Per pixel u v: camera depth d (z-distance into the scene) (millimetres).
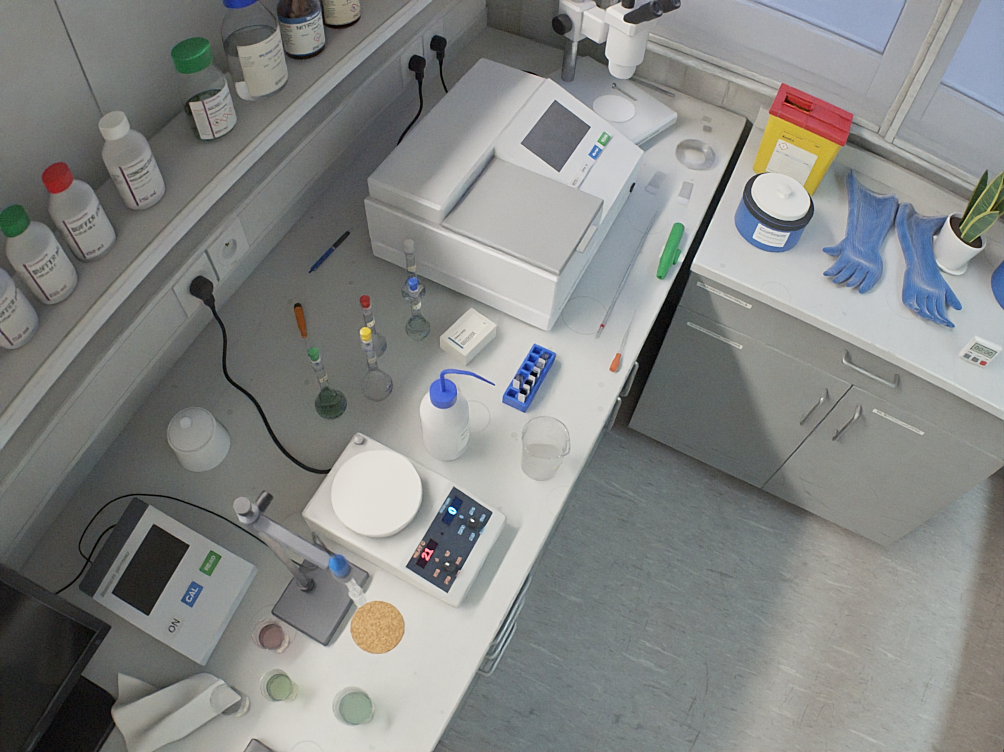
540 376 1249
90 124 862
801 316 1398
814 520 2104
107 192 910
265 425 1198
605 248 1437
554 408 1246
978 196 1350
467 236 1209
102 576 976
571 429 1226
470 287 1315
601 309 1358
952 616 1944
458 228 1209
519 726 1776
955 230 1408
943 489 1623
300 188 1335
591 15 1447
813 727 1781
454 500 1082
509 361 1290
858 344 1374
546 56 1768
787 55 1436
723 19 1445
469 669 1016
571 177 1333
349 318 1322
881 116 1429
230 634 1020
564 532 2060
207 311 1284
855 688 1836
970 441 1448
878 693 1827
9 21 668
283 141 1272
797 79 1470
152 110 959
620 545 2046
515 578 1091
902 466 1640
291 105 990
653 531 2072
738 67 1519
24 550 1034
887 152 1573
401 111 1629
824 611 1956
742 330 1564
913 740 1750
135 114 931
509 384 1239
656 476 2162
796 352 1530
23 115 752
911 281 1409
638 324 1345
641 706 1812
